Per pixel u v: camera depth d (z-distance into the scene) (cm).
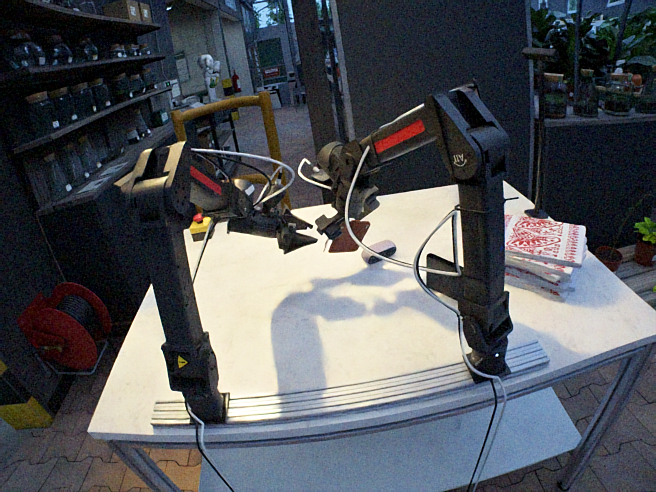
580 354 60.5
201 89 803.4
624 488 94.6
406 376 64.0
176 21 718.1
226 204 72.8
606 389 125.9
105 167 217.9
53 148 184.9
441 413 63.1
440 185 174.6
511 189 128.3
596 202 185.2
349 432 62.9
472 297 55.5
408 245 105.5
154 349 81.1
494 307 54.0
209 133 393.2
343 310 85.4
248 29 1197.4
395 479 96.1
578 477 92.4
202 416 58.7
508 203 119.1
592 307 70.3
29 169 162.0
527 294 79.0
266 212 84.9
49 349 144.8
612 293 72.2
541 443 94.4
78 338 149.5
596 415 79.9
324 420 60.2
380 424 63.5
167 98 394.1
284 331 81.9
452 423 109.9
